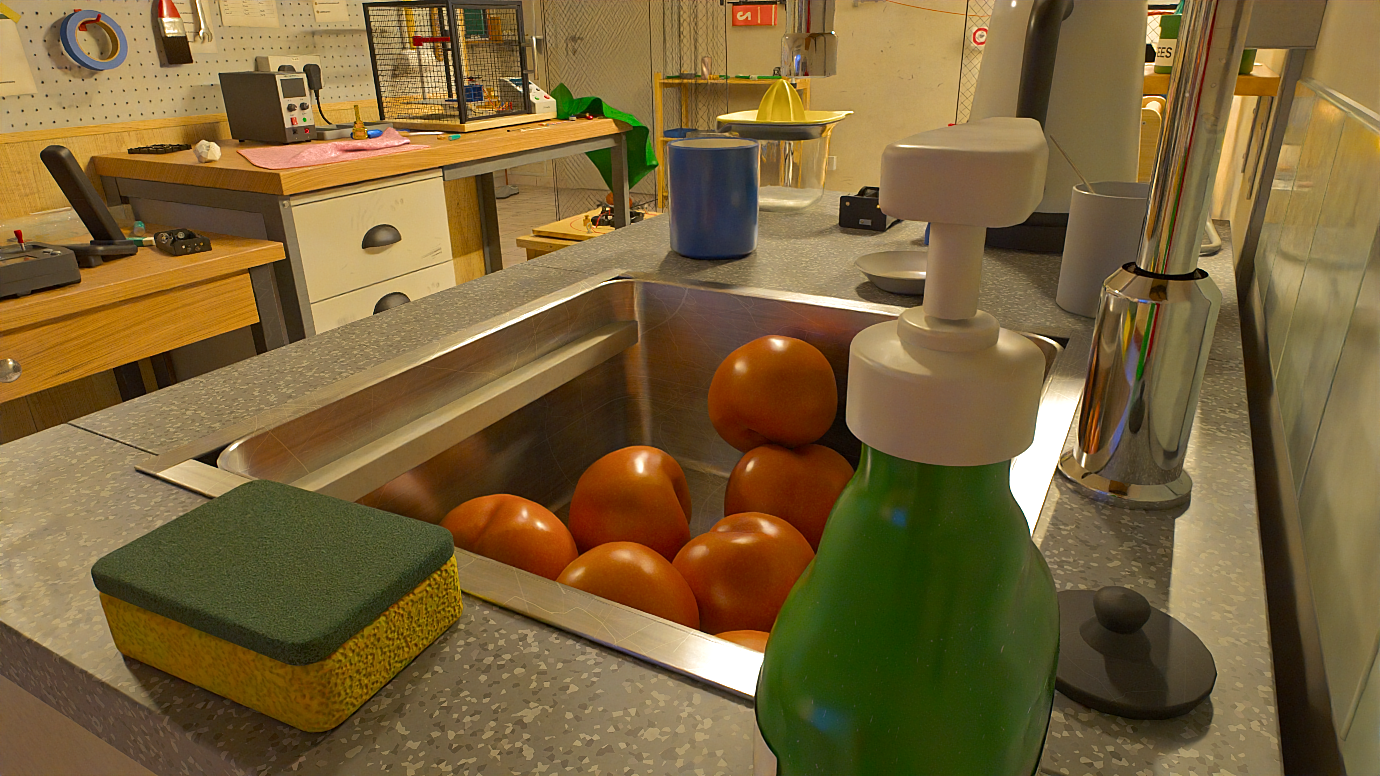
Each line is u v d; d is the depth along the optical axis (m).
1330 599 0.264
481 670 0.264
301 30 2.152
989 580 0.137
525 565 0.468
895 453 0.135
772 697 0.143
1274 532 0.421
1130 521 0.336
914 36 4.896
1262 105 1.014
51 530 0.343
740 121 0.863
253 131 1.925
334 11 2.220
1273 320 0.505
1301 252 0.452
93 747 0.297
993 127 0.143
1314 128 0.494
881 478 0.143
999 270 0.683
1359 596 0.235
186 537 0.277
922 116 5.025
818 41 0.357
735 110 5.581
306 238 1.617
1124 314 0.327
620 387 0.691
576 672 0.262
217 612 0.240
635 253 0.755
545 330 0.605
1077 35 0.686
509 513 0.485
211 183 1.618
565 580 0.414
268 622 0.236
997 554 0.139
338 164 1.615
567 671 0.263
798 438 0.559
